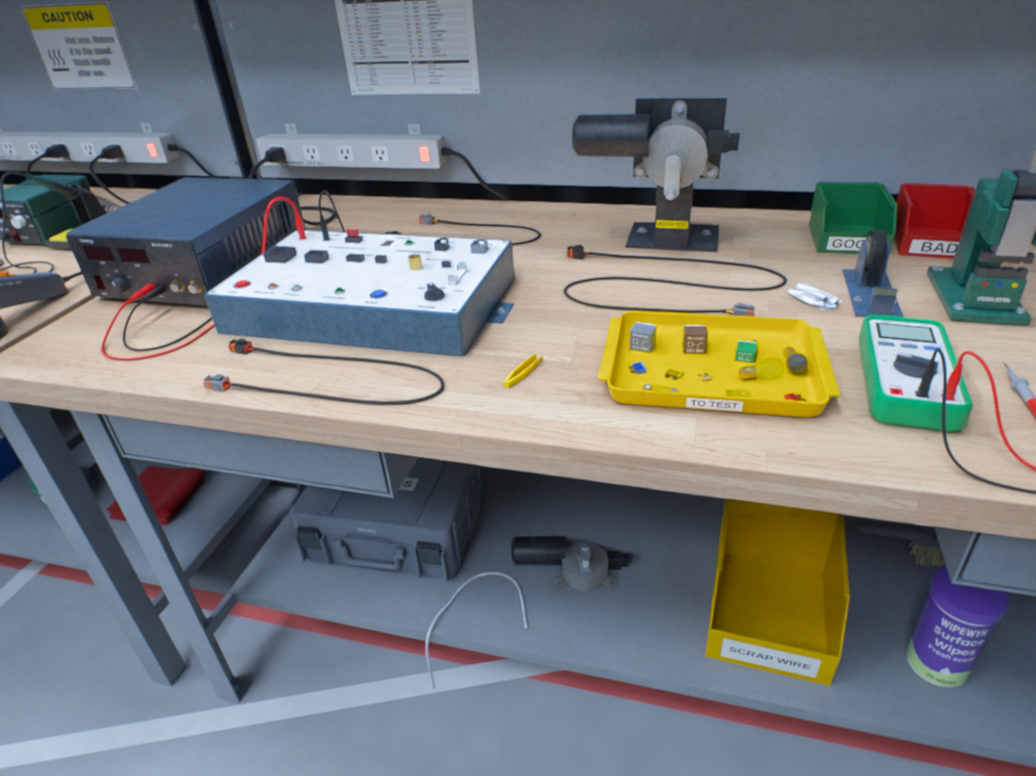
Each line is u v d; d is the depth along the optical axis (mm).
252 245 1111
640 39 1133
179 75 1388
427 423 770
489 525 1548
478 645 1297
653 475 712
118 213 1102
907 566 1384
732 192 1393
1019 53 1011
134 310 992
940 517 648
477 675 1457
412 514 1388
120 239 1012
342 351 918
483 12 1173
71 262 1249
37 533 1611
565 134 1250
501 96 1243
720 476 690
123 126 1490
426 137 1301
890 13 1026
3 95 1528
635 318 915
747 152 1185
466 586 1406
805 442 704
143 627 1380
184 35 1338
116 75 1423
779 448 699
